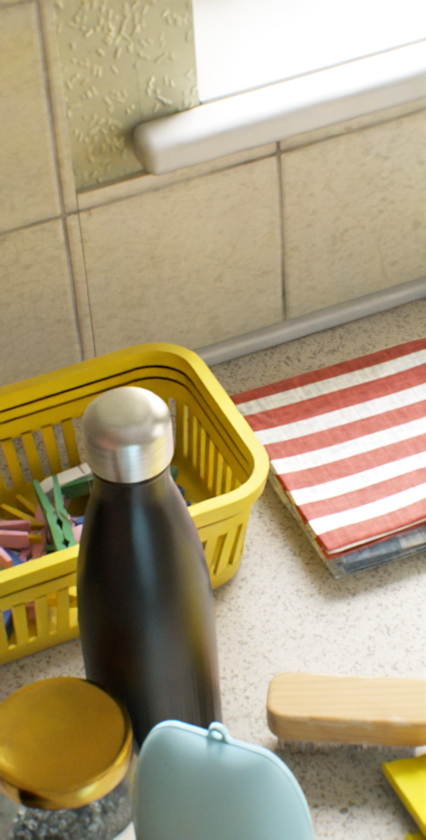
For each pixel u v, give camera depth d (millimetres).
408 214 1353
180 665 984
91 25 1169
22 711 979
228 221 1291
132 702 996
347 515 1193
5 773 950
